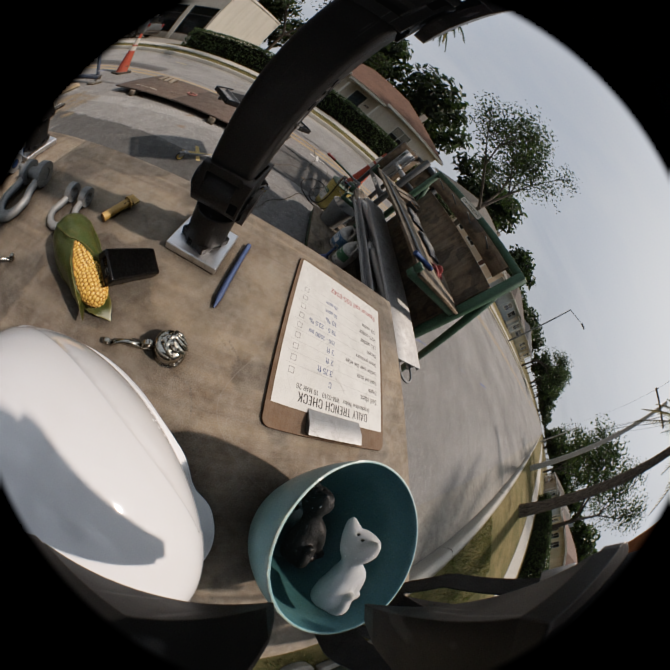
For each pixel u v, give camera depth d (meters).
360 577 0.122
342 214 2.030
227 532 0.167
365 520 0.227
